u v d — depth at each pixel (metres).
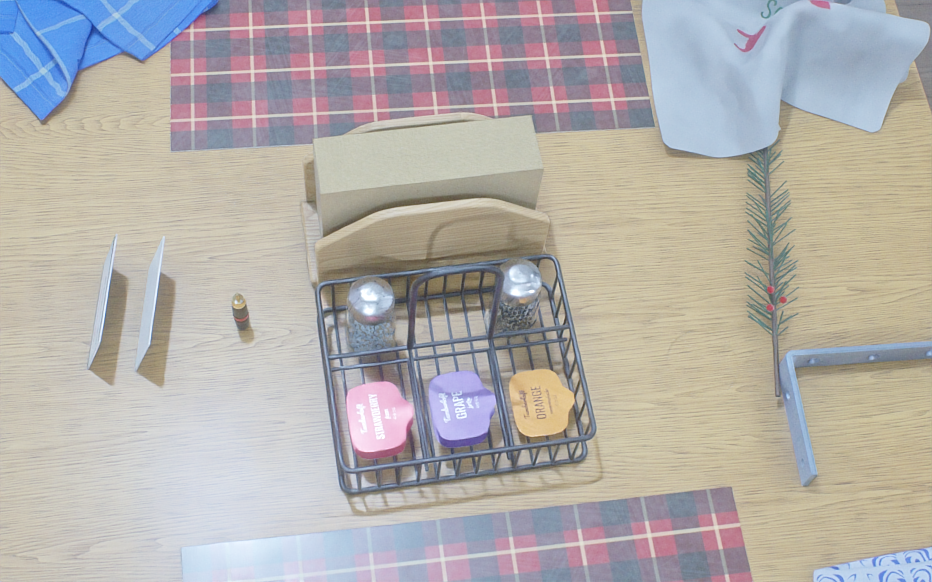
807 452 1.018
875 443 1.052
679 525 1.012
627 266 1.109
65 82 1.143
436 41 1.198
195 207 1.110
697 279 1.108
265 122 1.149
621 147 1.161
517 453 0.991
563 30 1.212
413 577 0.982
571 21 1.217
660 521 1.012
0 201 1.101
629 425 1.047
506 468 1.019
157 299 1.071
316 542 0.989
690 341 1.082
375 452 1.001
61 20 1.158
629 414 1.051
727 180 1.153
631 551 1.000
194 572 0.974
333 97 1.165
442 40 1.199
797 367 1.076
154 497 0.998
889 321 1.101
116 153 1.128
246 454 1.017
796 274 1.115
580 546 1.000
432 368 1.058
